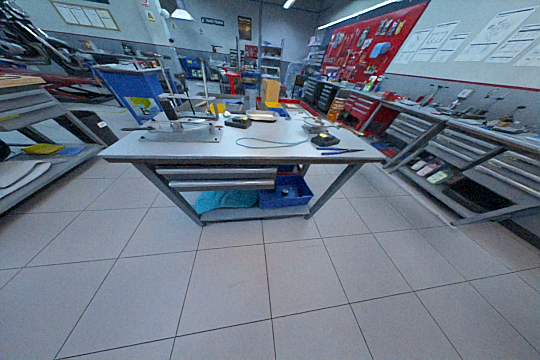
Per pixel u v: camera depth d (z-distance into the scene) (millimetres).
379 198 1524
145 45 3572
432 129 1459
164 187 598
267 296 802
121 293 753
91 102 2848
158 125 479
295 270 916
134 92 1908
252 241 1034
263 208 1071
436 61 1829
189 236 1018
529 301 910
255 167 542
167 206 1192
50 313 676
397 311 807
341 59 3569
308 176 1703
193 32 5367
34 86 1056
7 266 793
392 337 725
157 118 628
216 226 1097
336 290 855
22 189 1013
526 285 984
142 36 3440
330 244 1074
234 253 960
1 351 584
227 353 636
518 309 871
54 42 2286
